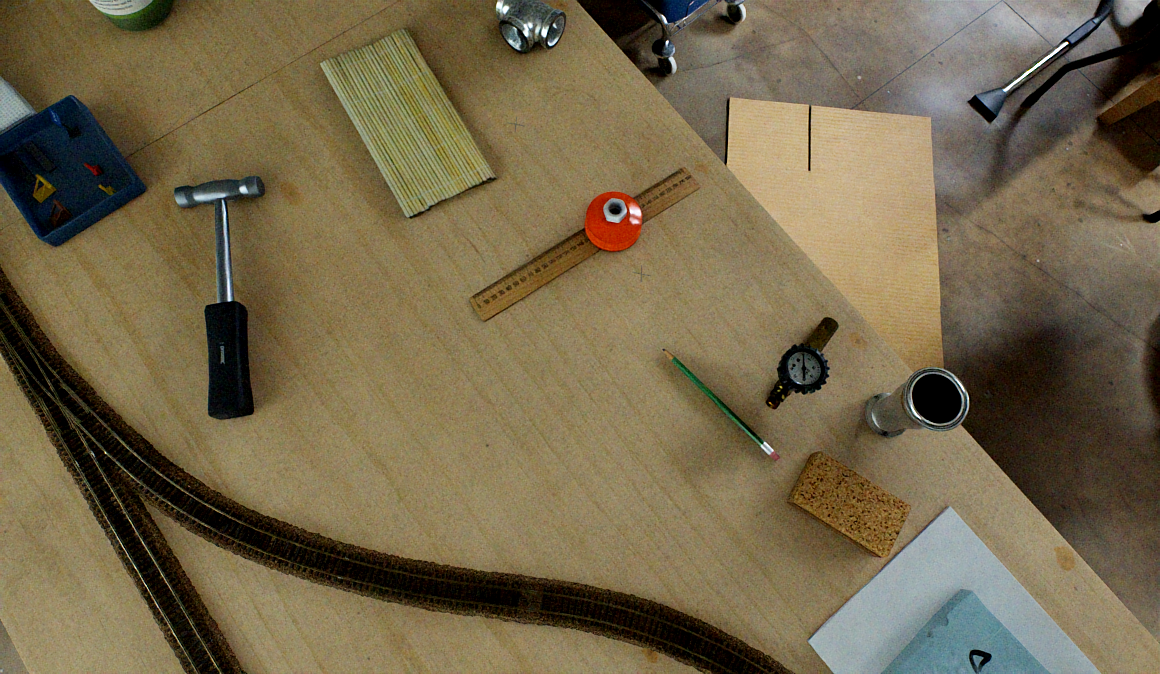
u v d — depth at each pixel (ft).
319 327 2.312
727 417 2.282
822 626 2.107
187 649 2.011
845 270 6.167
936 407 2.119
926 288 6.150
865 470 2.252
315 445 2.206
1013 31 6.973
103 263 2.343
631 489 2.206
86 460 2.144
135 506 2.119
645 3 6.130
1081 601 2.166
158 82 2.540
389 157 2.464
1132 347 6.094
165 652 2.027
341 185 2.456
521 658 2.059
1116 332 6.126
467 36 2.646
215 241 2.380
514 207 2.459
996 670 2.029
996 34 6.954
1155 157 6.634
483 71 2.606
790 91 6.678
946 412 2.056
